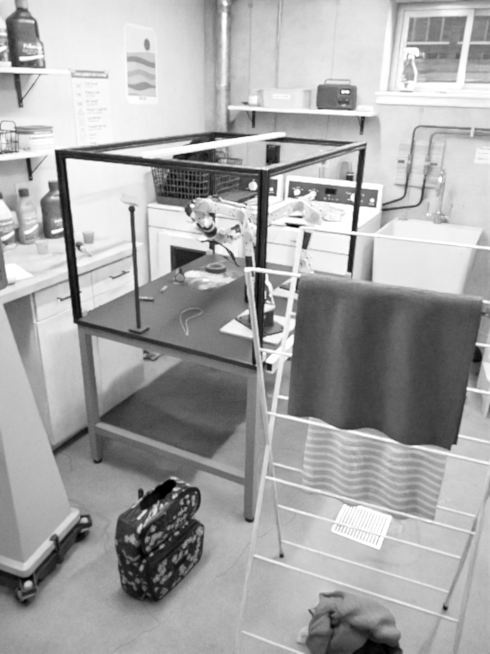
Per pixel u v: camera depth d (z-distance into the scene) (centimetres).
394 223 362.7
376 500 159.3
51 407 250.7
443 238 351.9
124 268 277.4
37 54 250.5
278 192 387.8
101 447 257.6
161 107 365.2
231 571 203.6
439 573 205.2
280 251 337.8
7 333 171.3
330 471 161.7
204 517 228.6
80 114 302.5
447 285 317.2
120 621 183.6
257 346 134.6
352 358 115.8
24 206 266.7
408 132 352.1
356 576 202.9
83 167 313.2
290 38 365.2
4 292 211.6
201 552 205.4
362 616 166.3
